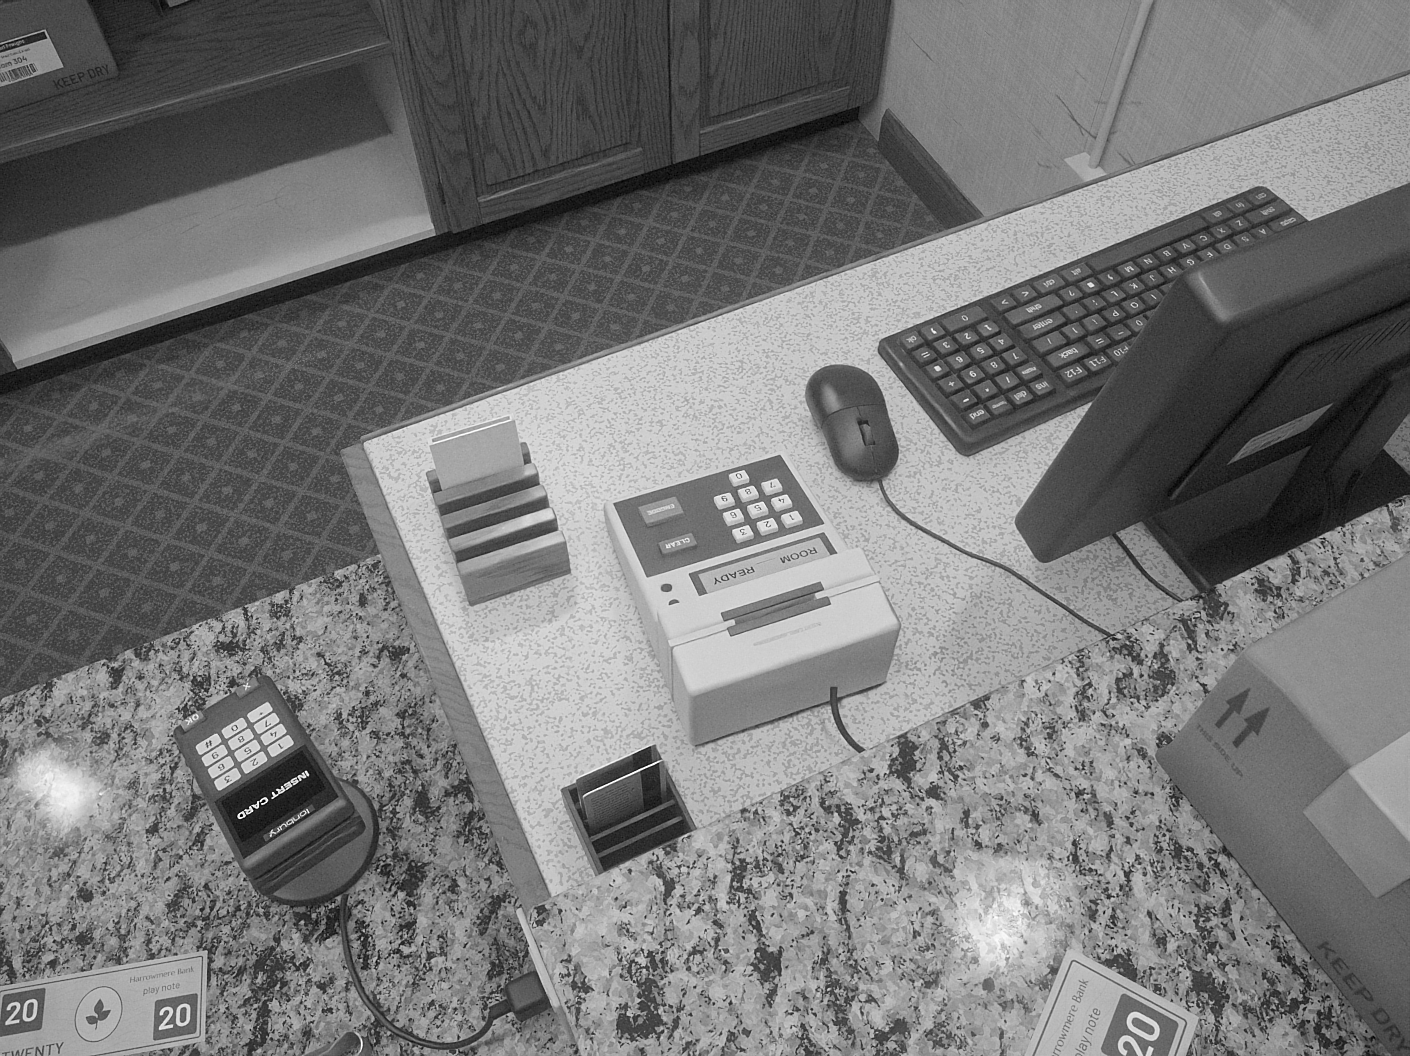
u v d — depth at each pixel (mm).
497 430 891
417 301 2338
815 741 857
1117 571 938
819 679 831
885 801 649
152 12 1995
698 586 853
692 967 600
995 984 597
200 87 1887
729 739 857
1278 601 720
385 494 972
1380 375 792
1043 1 1952
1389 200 641
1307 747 545
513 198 2284
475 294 2349
